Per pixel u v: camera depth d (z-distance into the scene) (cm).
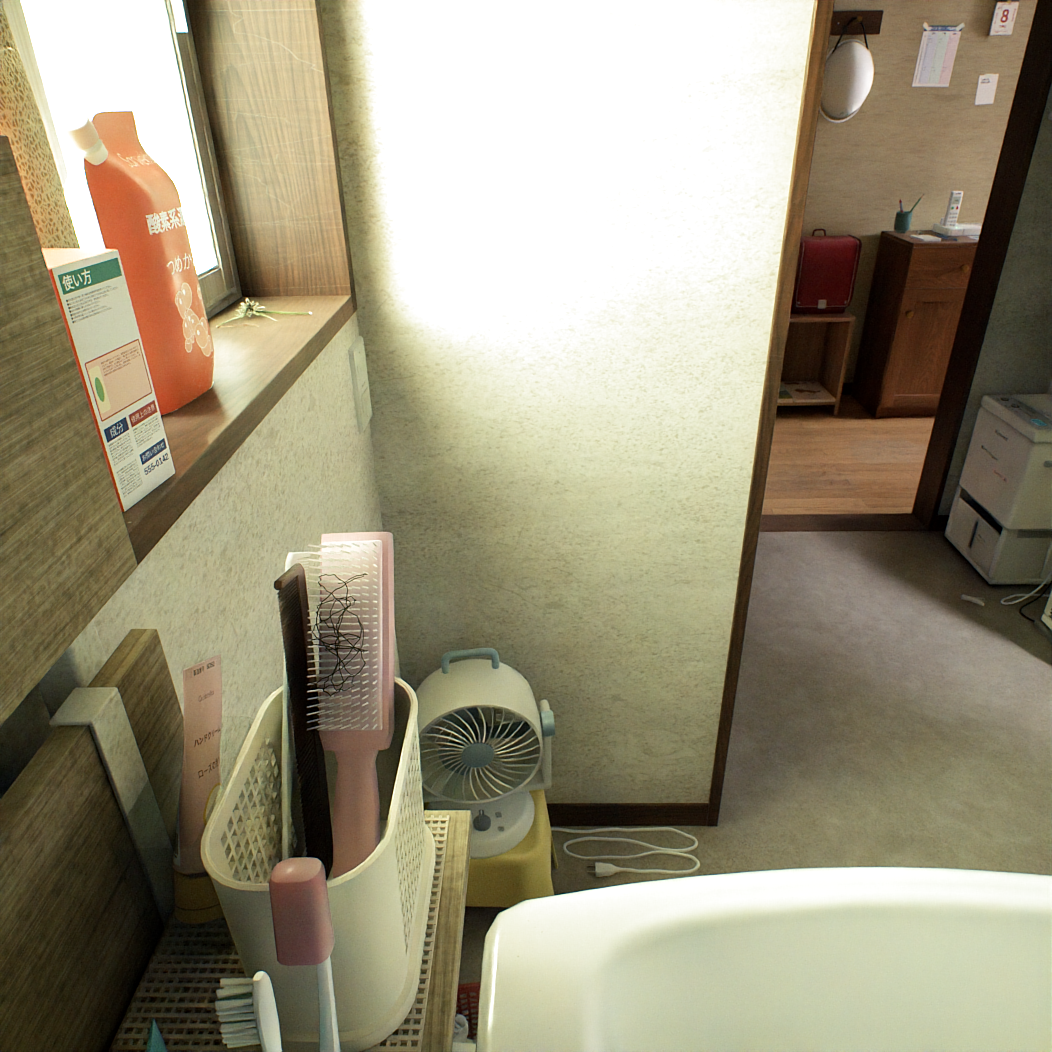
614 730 147.6
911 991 57.1
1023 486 215.9
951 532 252.7
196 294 67.0
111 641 47.2
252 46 90.5
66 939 34.9
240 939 34.0
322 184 97.4
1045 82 199.9
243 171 96.8
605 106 97.8
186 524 57.3
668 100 97.4
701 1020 56.5
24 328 32.4
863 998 57.2
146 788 41.4
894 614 221.8
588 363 113.6
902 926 57.7
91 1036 36.7
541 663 140.2
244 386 71.2
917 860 150.9
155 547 52.7
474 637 137.6
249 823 38.4
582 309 109.9
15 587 31.7
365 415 112.6
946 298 326.6
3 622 31.0
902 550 252.5
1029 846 153.2
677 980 56.3
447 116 98.6
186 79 88.3
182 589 56.6
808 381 376.6
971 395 240.9
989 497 230.9
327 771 46.2
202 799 41.1
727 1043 56.8
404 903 38.1
